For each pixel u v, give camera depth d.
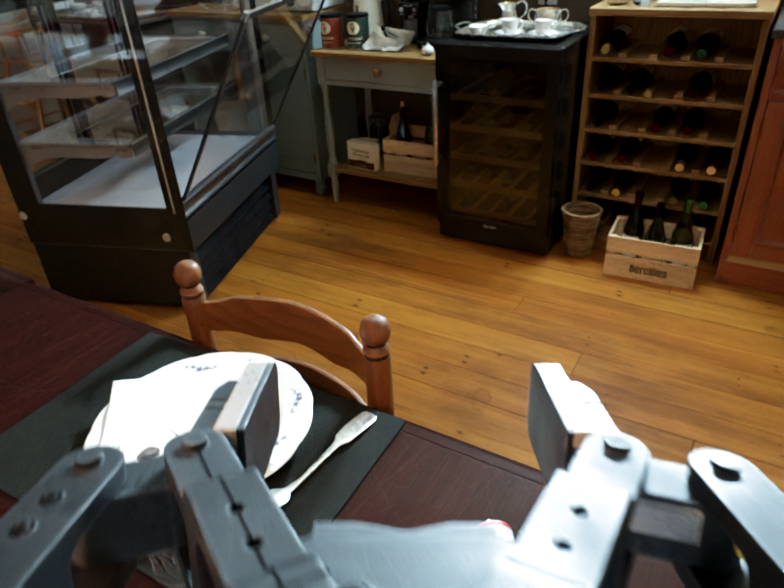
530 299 2.396
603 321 2.248
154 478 0.123
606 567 0.090
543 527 0.094
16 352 0.953
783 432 1.752
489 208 2.835
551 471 0.145
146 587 0.606
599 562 0.088
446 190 2.712
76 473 0.116
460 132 2.740
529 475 0.699
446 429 1.827
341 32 2.871
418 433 0.763
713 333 2.155
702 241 2.366
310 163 3.298
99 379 0.882
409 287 2.517
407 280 2.565
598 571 0.086
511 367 2.054
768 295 2.337
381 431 0.766
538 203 2.517
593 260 2.627
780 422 1.785
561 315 2.294
